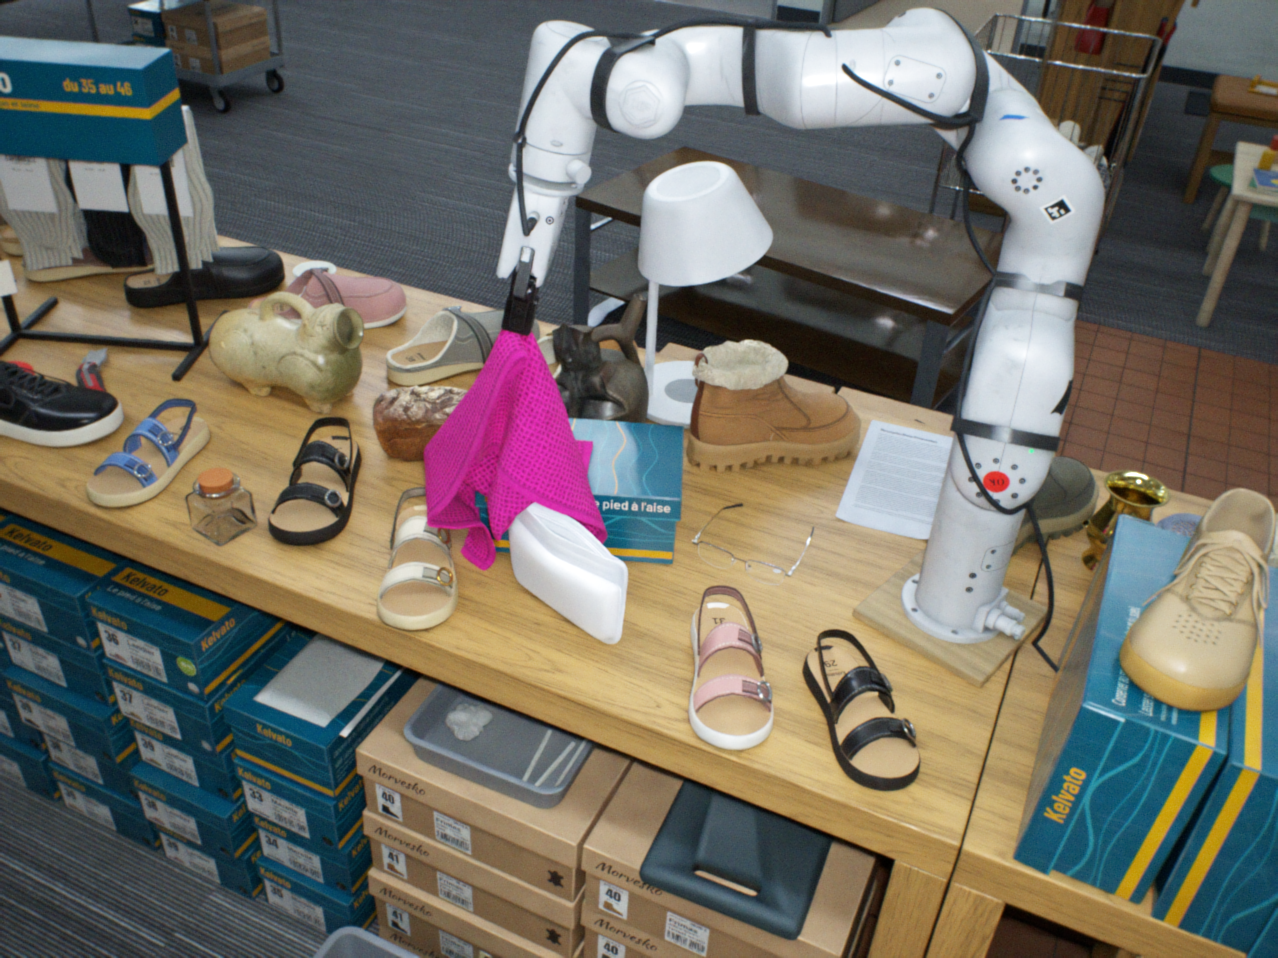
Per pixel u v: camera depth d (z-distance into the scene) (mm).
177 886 1953
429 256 4080
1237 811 968
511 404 1273
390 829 1616
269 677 1708
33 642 1784
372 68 5924
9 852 1991
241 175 4622
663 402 1758
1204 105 6102
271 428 1674
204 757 1757
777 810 1215
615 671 1301
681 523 1535
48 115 1586
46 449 1602
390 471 1600
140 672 1700
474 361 1825
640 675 1298
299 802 1702
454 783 1513
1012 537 1291
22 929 1874
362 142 5008
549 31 1034
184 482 1555
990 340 1106
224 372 1730
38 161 1741
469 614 1367
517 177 1067
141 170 1759
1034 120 1036
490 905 1610
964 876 1146
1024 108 1063
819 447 1650
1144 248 4469
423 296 2048
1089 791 1029
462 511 1432
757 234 1592
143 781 1841
